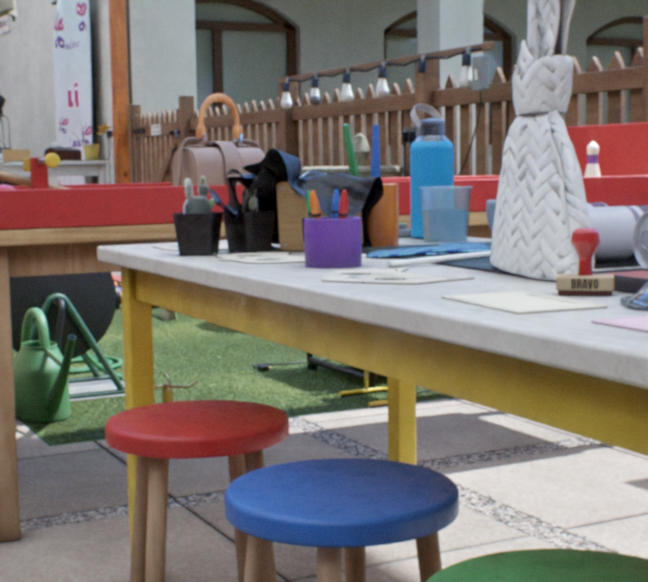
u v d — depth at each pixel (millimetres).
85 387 3719
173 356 4303
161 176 8106
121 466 2746
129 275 1902
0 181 11118
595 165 2896
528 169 1288
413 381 1141
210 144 2608
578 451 2824
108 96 9302
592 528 2233
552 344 875
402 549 2128
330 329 1293
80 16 9531
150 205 2241
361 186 1711
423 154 1965
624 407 871
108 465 2757
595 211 1425
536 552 1121
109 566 2058
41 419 3215
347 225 1456
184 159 2563
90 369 3837
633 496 2440
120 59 8697
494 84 4604
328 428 3108
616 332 882
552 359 876
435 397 3493
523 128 1301
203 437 1623
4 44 12523
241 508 1291
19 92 12038
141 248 1870
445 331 1005
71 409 3406
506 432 3031
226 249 1799
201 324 5160
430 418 3211
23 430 3142
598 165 2906
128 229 2225
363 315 1135
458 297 1107
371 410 3329
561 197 1246
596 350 831
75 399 3532
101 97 9473
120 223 2217
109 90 9268
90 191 2186
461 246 1654
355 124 5694
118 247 1901
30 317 3349
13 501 2198
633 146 3055
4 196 2116
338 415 3270
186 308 1699
